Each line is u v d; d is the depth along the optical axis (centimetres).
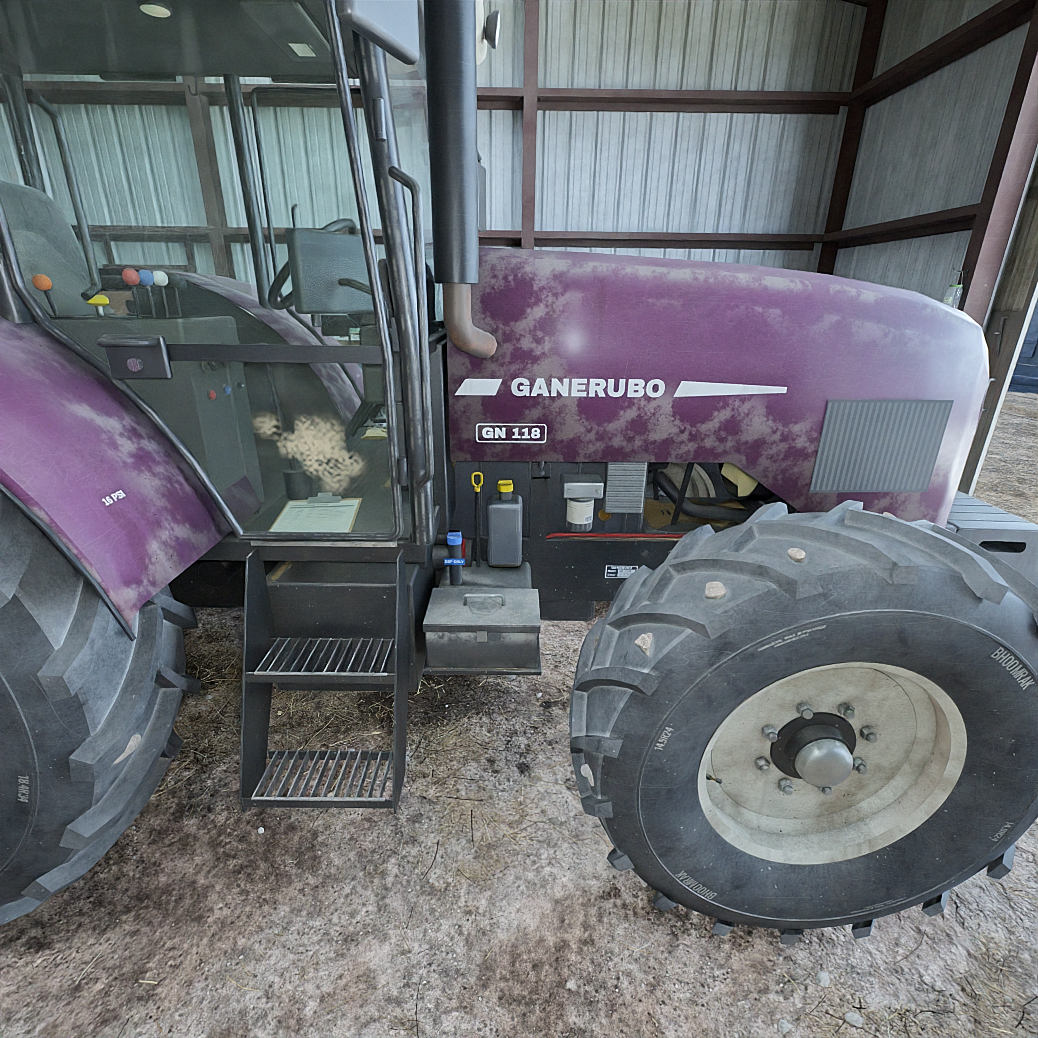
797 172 659.1
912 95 547.4
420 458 144.4
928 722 143.4
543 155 654.1
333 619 165.5
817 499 184.5
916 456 180.5
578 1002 150.4
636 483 200.9
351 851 190.4
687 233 664.8
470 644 167.8
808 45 614.9
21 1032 142.9
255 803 148.0
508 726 246.7
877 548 116.4
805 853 151.9
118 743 131.0
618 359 166.1
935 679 128.7
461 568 190.2
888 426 176.3
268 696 162.9
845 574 117.5
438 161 127.3
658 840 141.9
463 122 124.6
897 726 144.7
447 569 201.5
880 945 164.6
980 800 139.0
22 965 157.1
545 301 160.9
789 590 117.1
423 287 123.0
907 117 554.1
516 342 164.1
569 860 188.3
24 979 153.9
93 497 115.9
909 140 550.9
